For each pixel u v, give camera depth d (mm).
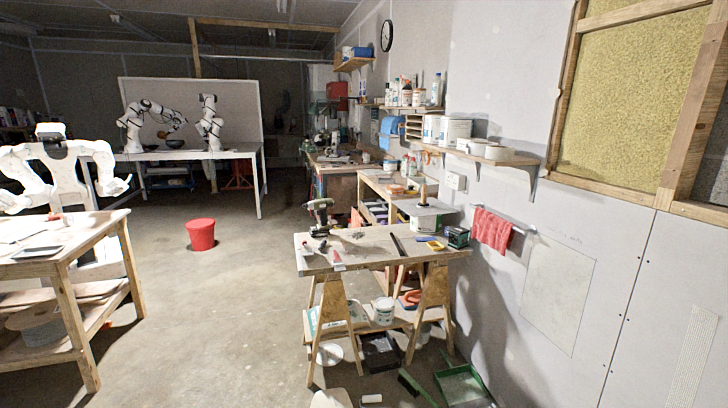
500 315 1506
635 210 893
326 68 5250
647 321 882
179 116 4082
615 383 982
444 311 1800
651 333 874
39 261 1360
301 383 1690
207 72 6718
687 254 783
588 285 1049
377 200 2925
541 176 1210
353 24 4215
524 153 1288
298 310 2294
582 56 1054
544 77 1167
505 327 1476
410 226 1907
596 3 991
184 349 1919
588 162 1052
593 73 1015
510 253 1409
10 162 1863
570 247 1107
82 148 2060
